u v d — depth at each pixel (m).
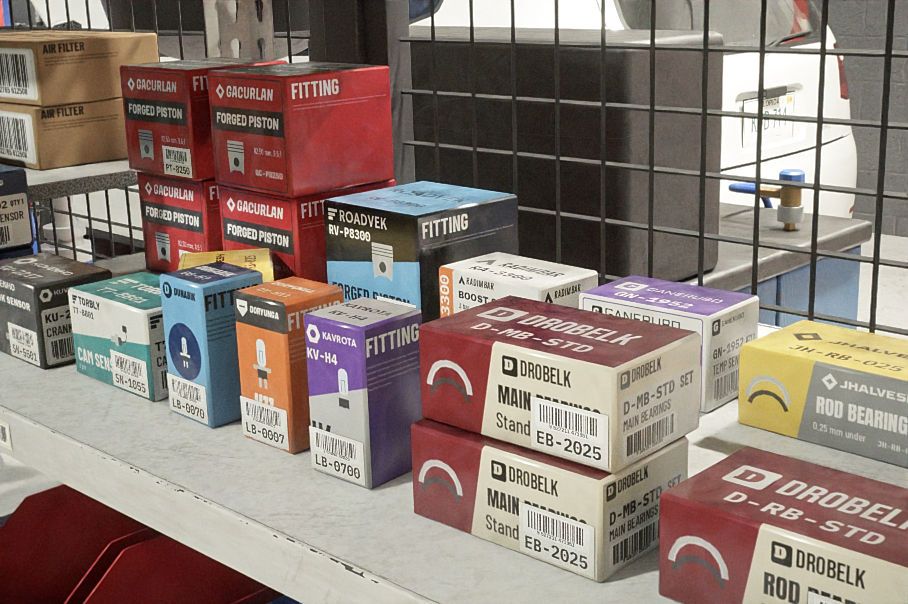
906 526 0.484
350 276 0.944
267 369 0.698
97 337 0.823
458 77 1.414
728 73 3.738
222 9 1.240
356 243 0.931
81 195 5.269
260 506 0.635
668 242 1.360
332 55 1.252
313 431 0.669
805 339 0.721
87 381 0.837
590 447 0.544
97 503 1.157
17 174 0.952
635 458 0.549
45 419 0.768
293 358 0.687
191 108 1.031
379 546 0.588
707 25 0.976
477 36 1.403
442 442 0.594
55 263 0.910
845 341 0.715
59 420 0.765
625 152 1.282
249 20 1.264
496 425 0.579
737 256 1.511
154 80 1.057
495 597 0.538
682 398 0.572
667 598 0.531
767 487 0.523
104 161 1.278
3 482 1.262
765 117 0.961
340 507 0.631
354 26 1.221
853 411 0.671
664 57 1.300
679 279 1.393
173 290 0.741
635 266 1.322
